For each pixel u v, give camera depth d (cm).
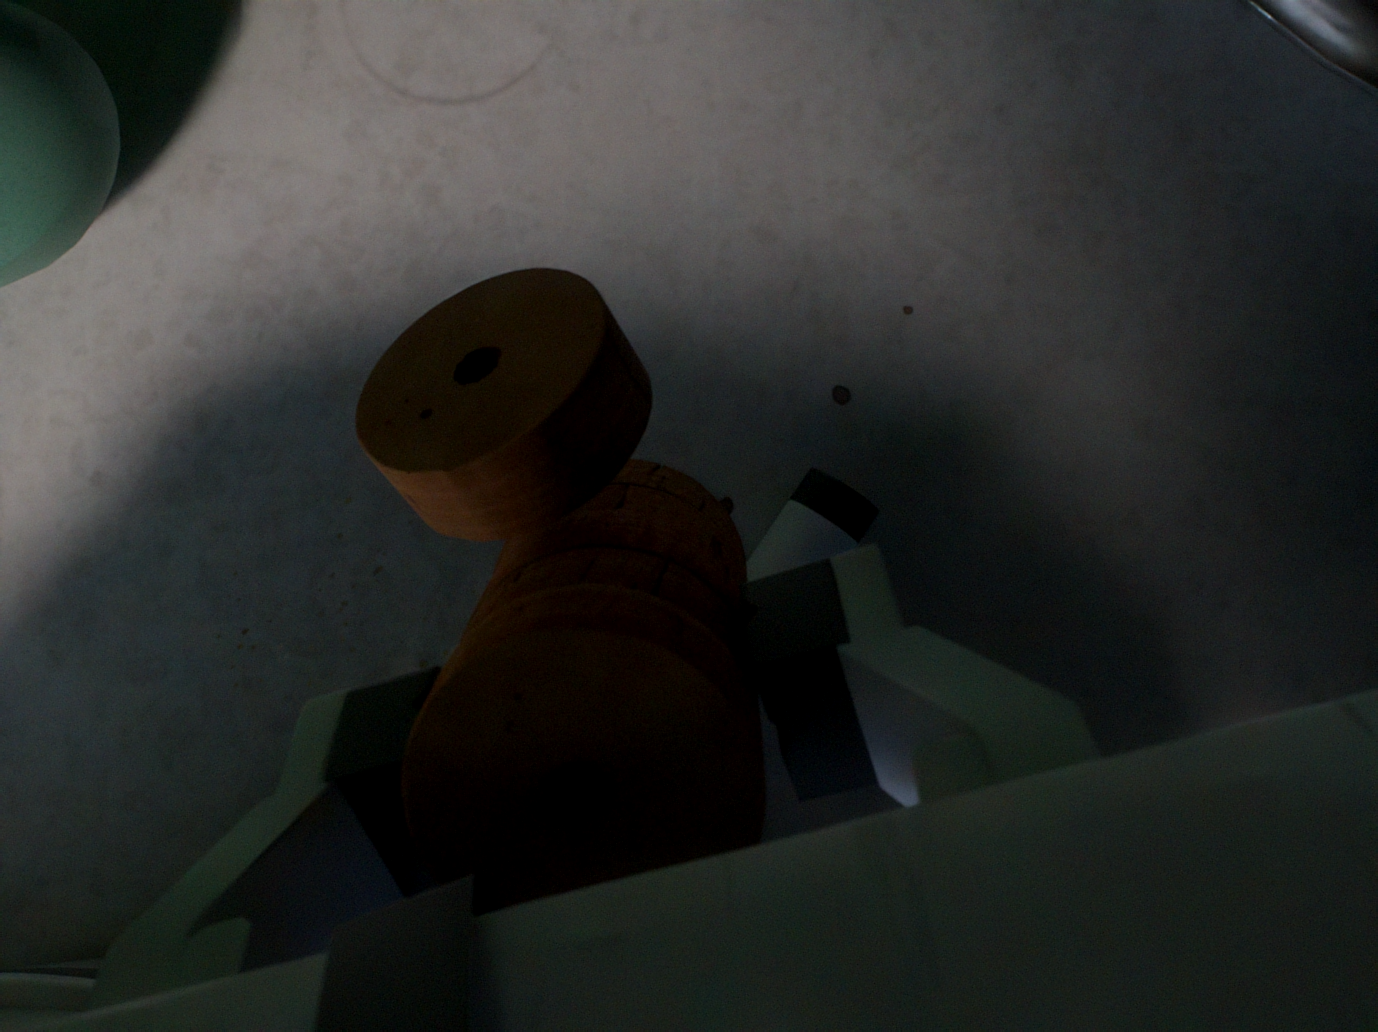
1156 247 29.9
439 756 12.1
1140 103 30.2
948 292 30.1
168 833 30.0
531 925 9.6
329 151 31.2
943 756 10.8
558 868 12.4
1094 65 30.3
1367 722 8.9
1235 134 30.0
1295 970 7.5
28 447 31.0
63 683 30.5
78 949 29.9
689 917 9.1
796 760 13.3
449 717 12.0
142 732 30.3
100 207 29.4
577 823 12.2
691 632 12.5
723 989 8.6
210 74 31.6
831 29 30.8
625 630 11.8
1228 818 8.5
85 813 30.2
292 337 30.9
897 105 30.5
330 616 30.3
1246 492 29.3
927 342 30.0
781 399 30.1
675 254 30.5
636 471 17.2
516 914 9.8
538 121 31.0
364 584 30.3
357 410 16.0
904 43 30.6
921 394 29.9
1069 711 10.8
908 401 29.9
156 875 30.0
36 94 26.7
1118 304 29.8
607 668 11.8
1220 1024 7.4
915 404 29.9
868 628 12.6
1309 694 28.8
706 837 12.2
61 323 31.3
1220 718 28.9
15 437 31.1
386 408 15.8
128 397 31.0
